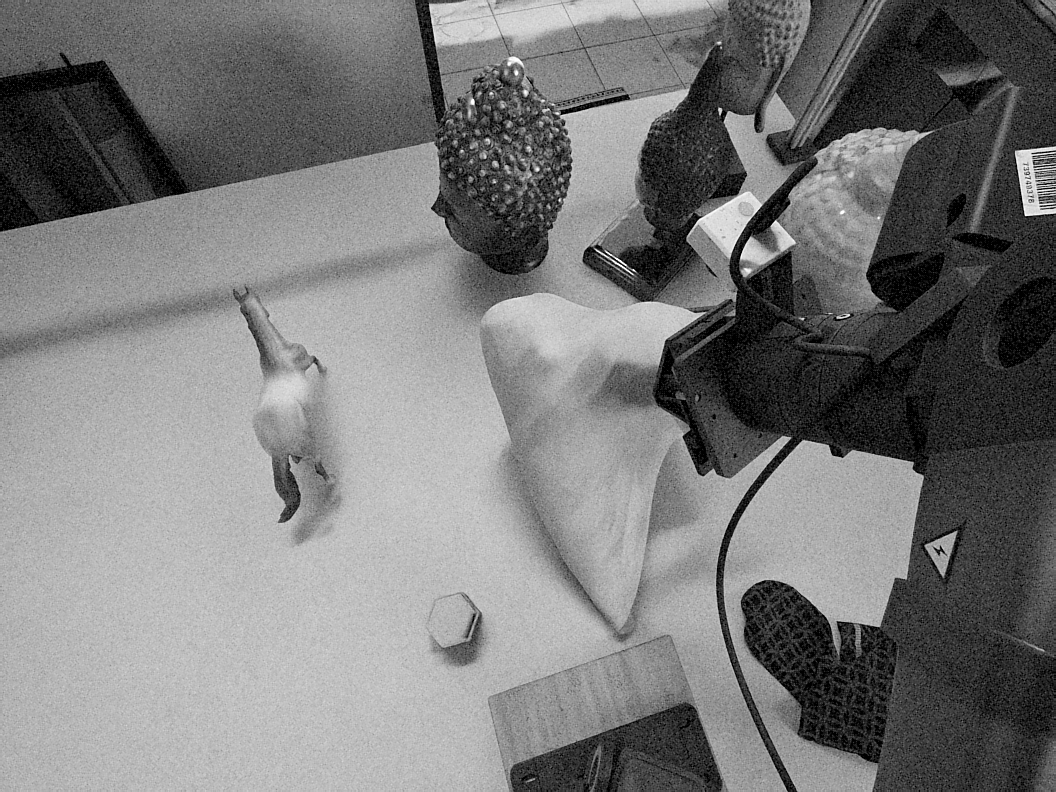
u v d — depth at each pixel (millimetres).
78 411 657
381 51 1009
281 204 789
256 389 671
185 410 659
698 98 522
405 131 1175
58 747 520
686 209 613
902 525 613
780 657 555
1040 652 102
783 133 841
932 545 137
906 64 1270
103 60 894
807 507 620
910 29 1249
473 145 550
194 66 941
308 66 995
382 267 747
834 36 1302
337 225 775
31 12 811
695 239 253
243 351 692
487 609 573
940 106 1218
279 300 724
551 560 594
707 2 2253
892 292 234
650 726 514
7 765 513
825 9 1307
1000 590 113
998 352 156
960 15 1143
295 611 570
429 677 547
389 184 807
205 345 695
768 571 591
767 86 649
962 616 118
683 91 894
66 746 520
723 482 631
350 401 666
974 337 151
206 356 689
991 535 120
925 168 213
